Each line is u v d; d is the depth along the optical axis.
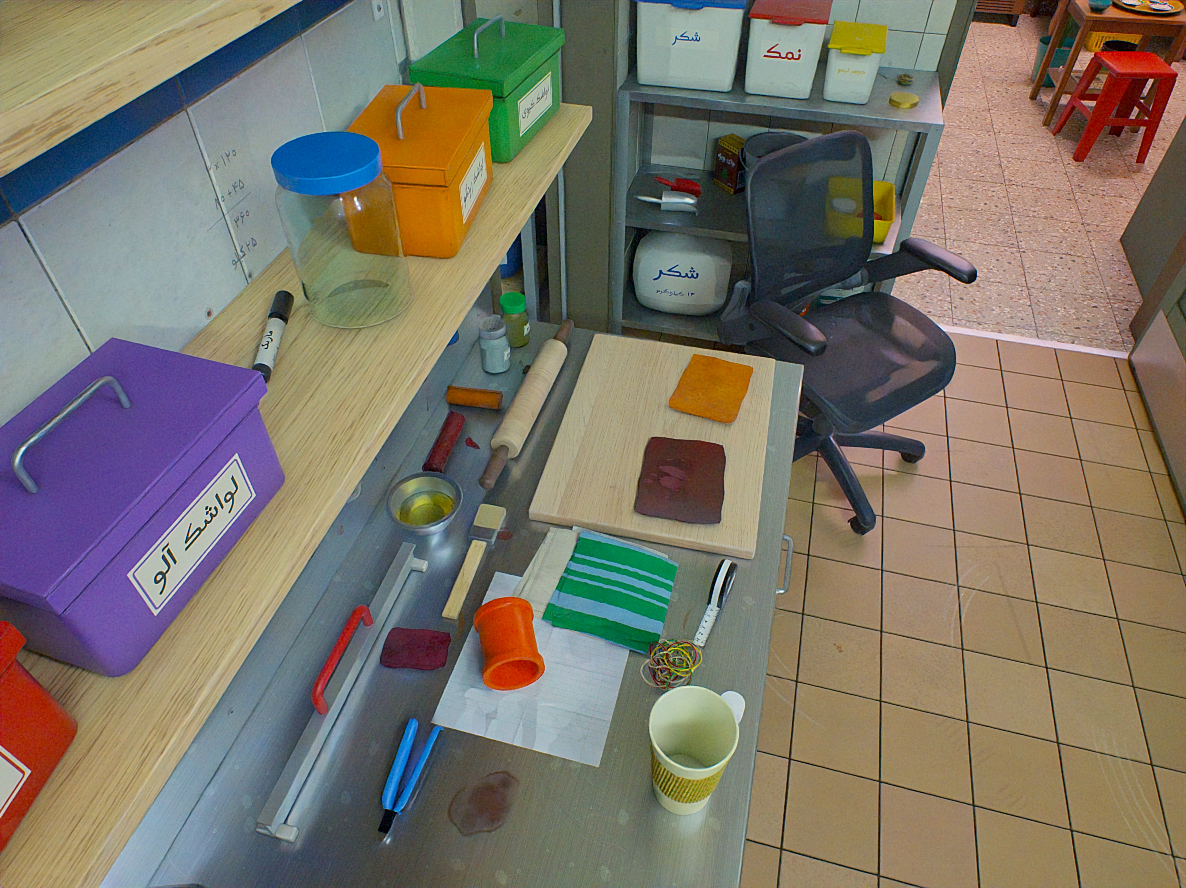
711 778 0.795
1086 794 1.760
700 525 1.138
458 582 1.083
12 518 0.463
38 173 0.576
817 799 1.750
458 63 0.976
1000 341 2.917
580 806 0.882
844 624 2.065
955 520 2.314
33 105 0.318
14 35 0.370
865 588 2.145
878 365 2.063
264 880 0.828
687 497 1.173
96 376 0.554
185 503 0.521
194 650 0.524
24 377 0.596
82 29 0.376
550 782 0.900
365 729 0.944
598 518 1.146
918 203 2.274
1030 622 2.072
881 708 1.902
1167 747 1.836
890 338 2.128
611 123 2.263
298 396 0.703
